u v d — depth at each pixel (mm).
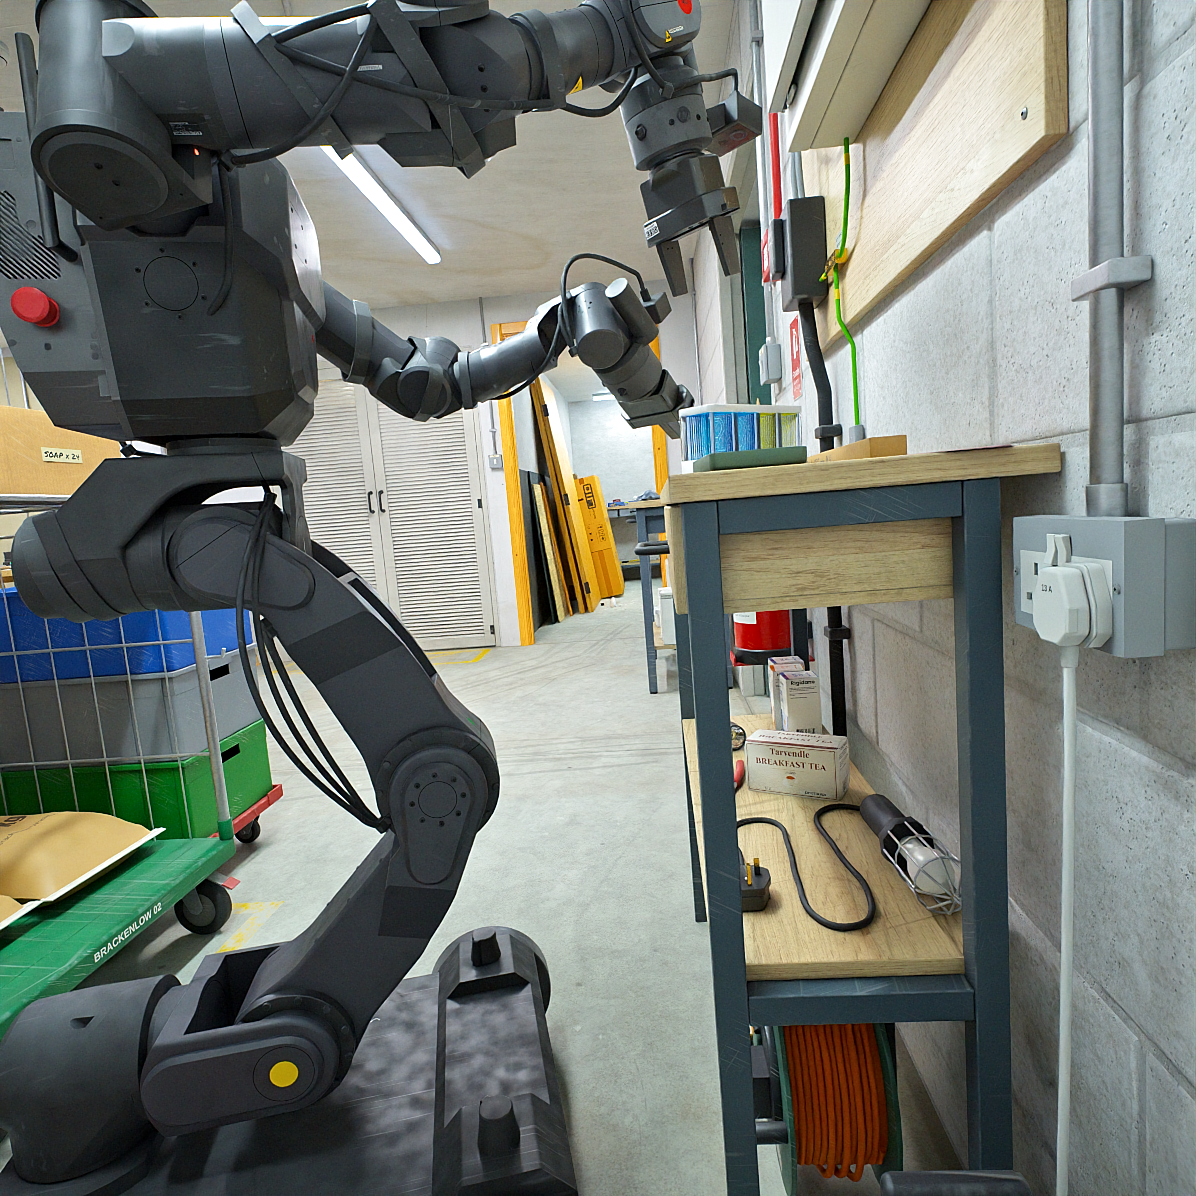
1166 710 512
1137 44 496
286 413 828
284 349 795
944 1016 686
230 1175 852
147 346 740
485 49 635
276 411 804
